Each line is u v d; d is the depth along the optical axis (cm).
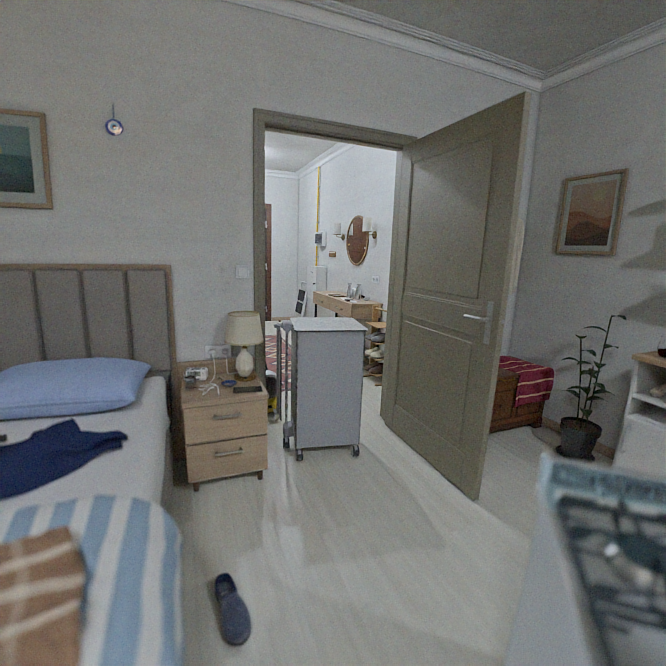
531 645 65.6
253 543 163.9
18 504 95.1
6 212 171.8
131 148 186.5
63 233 183.0
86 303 185.4
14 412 136.4
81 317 186.1
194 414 184.6
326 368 223.1
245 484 206.5
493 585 145.0
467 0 191.7
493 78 259.8
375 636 123.7
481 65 251.1
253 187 213.2
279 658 115.3
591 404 236.1
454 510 190.1
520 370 270.6
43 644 52.4
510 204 164.9
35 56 162.8
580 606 48.0
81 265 185.0
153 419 148.8
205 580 143.5
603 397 248.0
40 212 177.3
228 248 215.9
